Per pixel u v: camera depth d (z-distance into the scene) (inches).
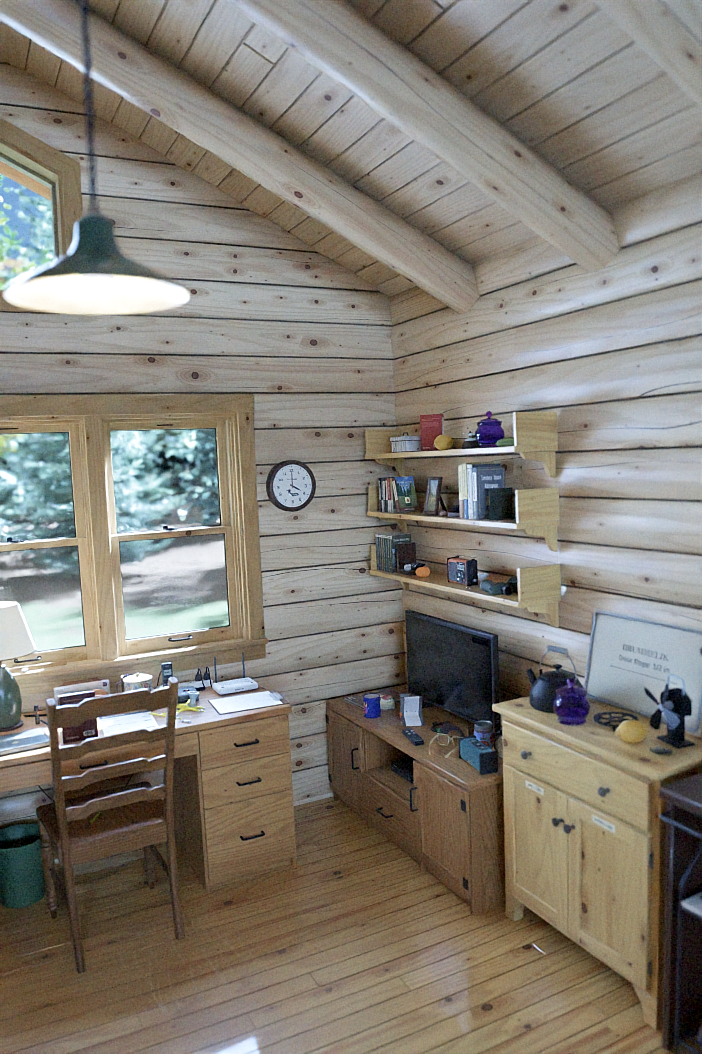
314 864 137.47
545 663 130.45
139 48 110.36
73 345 137.22
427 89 93.60
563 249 110.16
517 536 135.19
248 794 130.78
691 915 89.03
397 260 133.10
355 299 161.46
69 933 118.55
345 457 162.97
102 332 139.03
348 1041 93.77
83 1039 95.32
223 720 128.32
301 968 108.44
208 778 127.43
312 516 159.69
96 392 139.96
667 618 105.98
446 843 123.83
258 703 135.52
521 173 100.87
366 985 104.21
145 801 122.65
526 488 130.90
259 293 152.01
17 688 127.55
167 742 113.21
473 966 107.18
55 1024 98.21
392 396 167.14
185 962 110.67
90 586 142.16
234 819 129.88
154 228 142.21
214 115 115.51
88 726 120.67
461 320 142.71
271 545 156.22
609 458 113.65
